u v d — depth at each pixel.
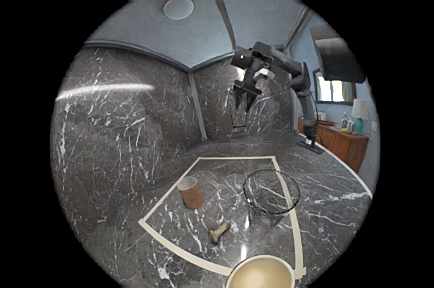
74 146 0.094
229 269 0.083
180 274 0.073
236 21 0.633
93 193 0.143
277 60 0.221
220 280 0.063
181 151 0.675
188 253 0.120
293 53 1.052
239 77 0.664
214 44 1.182
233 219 0.189
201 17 0.532
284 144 0.499
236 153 0.534
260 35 0.894
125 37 0.368
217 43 1.161
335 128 0.490
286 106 0.621
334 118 0.633
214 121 0.915
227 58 0.614
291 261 0.058
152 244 0.129
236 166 0.409
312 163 0.272
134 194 0.314
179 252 0.120
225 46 1.274
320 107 0.896
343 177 0.133
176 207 0.248
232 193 0.270
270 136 0.686
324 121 0.765
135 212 0.221
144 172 0.388
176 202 0.268
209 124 0.948
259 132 0.800
